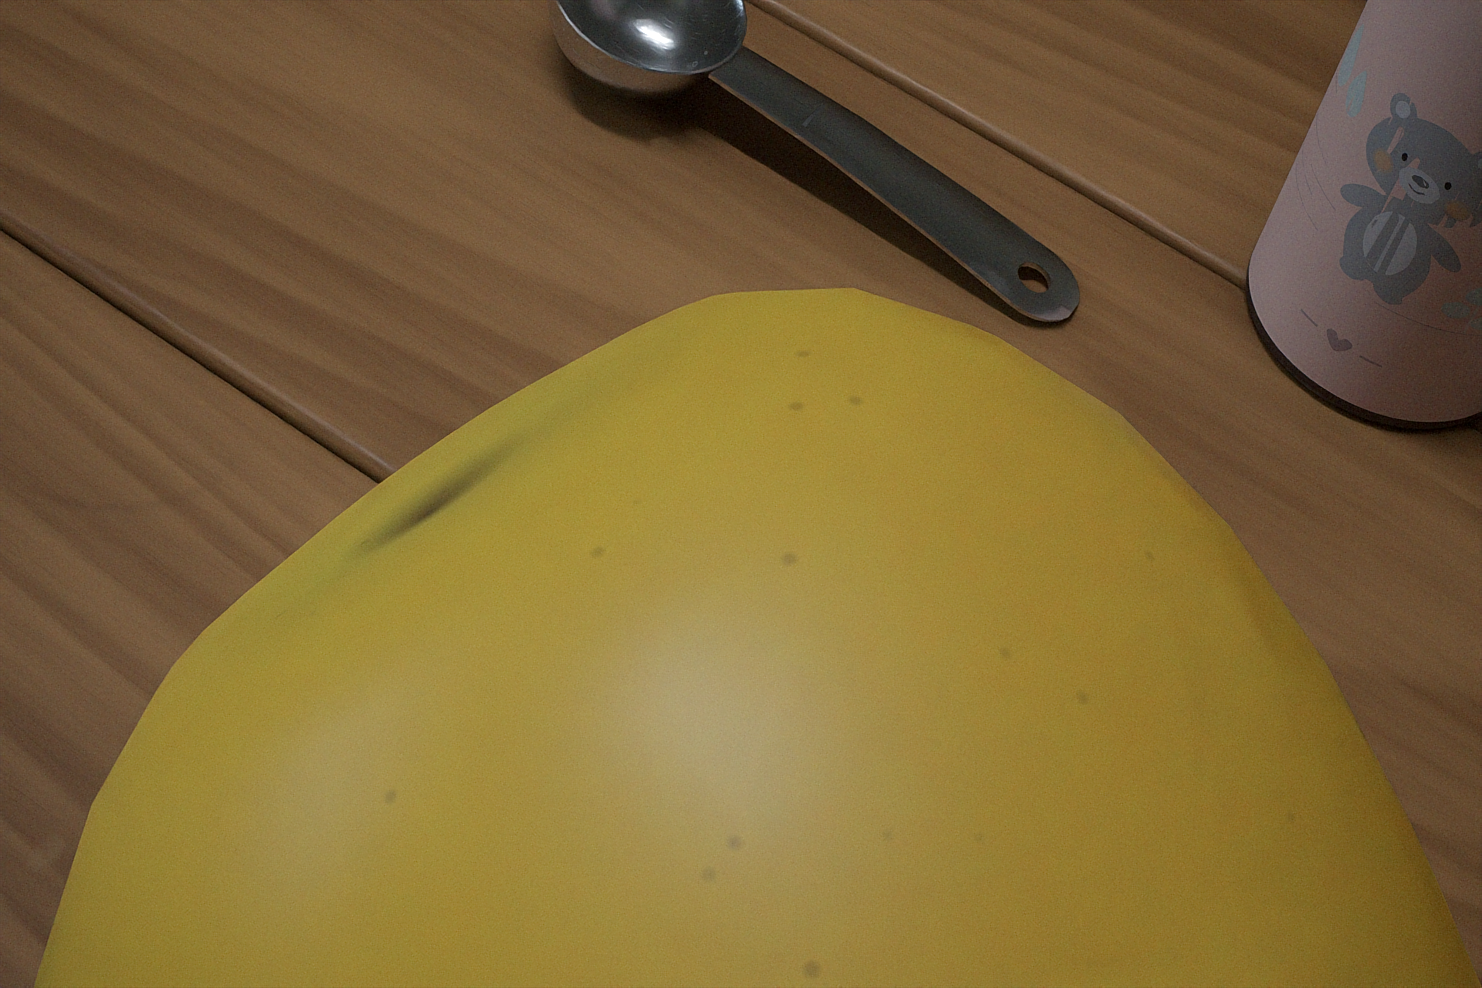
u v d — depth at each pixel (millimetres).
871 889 76
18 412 435
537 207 486
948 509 83
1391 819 91
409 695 80
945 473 84
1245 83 547
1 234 459
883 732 78
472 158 491
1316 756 87
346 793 80
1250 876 81
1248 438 482
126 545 422
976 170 514
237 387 450
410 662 81
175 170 476
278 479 436
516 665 80
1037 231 507
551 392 98
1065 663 81
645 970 75
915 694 79
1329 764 88
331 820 79
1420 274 459
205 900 82
